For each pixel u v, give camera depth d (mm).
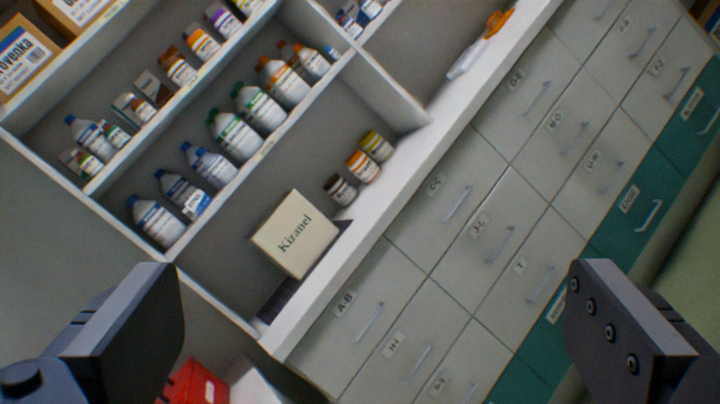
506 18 2086
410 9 2167
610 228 1877
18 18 1534
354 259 1566
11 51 1525
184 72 1706
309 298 1566
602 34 1904
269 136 1868
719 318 1699
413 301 1634
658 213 1946
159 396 1501
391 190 1690
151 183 1833
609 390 103
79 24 1593
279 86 1793
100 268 1794
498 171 1748
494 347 1713
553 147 1818
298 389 1981
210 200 1735
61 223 1765
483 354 1700
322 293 1531
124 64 1824
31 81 1507
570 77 1853
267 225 1751
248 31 1722
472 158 1720
